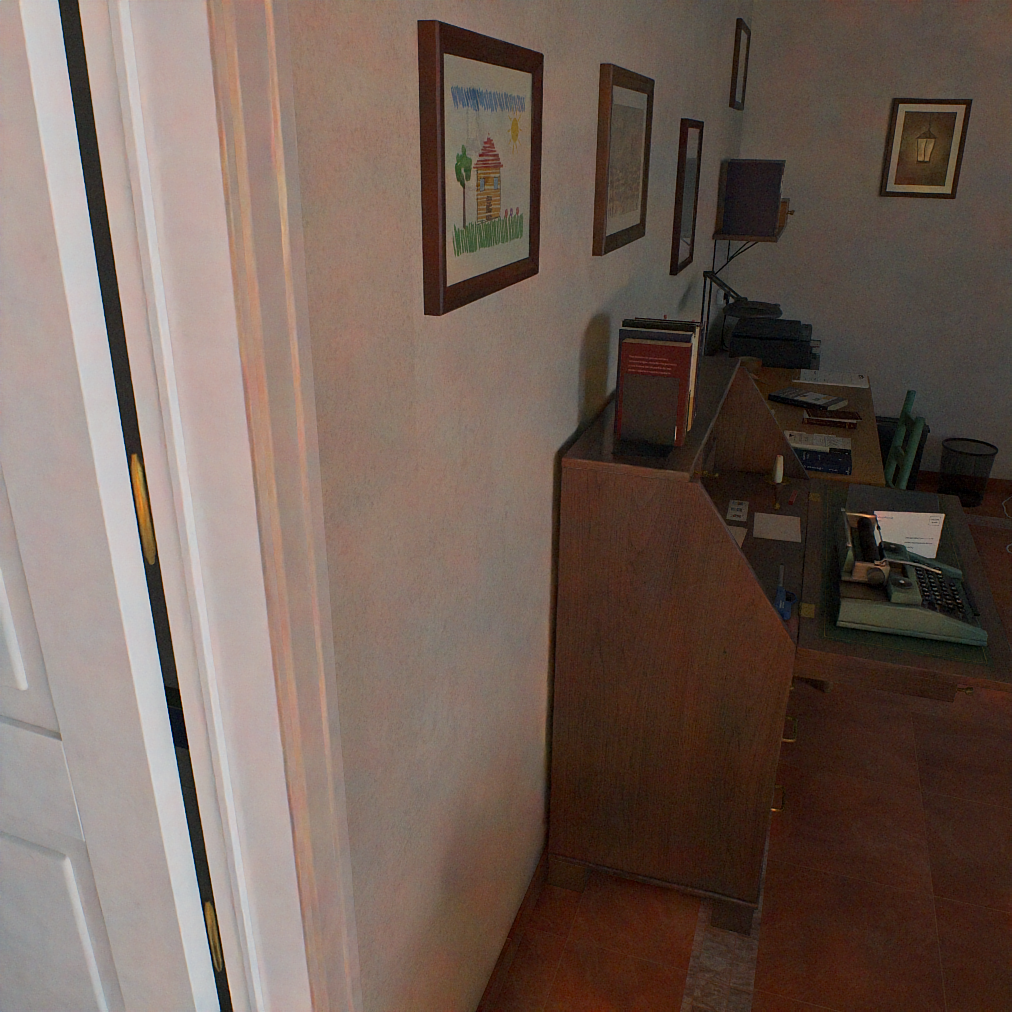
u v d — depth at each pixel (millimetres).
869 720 2770
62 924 1089
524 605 1691
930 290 4384
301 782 925
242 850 977
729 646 1763
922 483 4716
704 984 1888
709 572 1720
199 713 920
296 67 760
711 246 3801
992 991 1868
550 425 1699
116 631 851
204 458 798
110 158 719
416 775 1262
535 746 1927
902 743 2663
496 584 1504
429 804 1330
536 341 1540
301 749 909
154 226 725
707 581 1728
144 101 691
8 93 677
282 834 946
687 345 1734
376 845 1156
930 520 2061
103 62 690
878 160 4254
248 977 1040
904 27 4025
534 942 1987
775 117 4331
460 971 1605
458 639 1357
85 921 1081
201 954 1038
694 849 1969
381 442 1016
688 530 1703
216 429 782
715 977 1904
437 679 1292
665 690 1846
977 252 4257
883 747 2645
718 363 2479
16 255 731
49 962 1136
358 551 997
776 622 1713
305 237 810
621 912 2068
